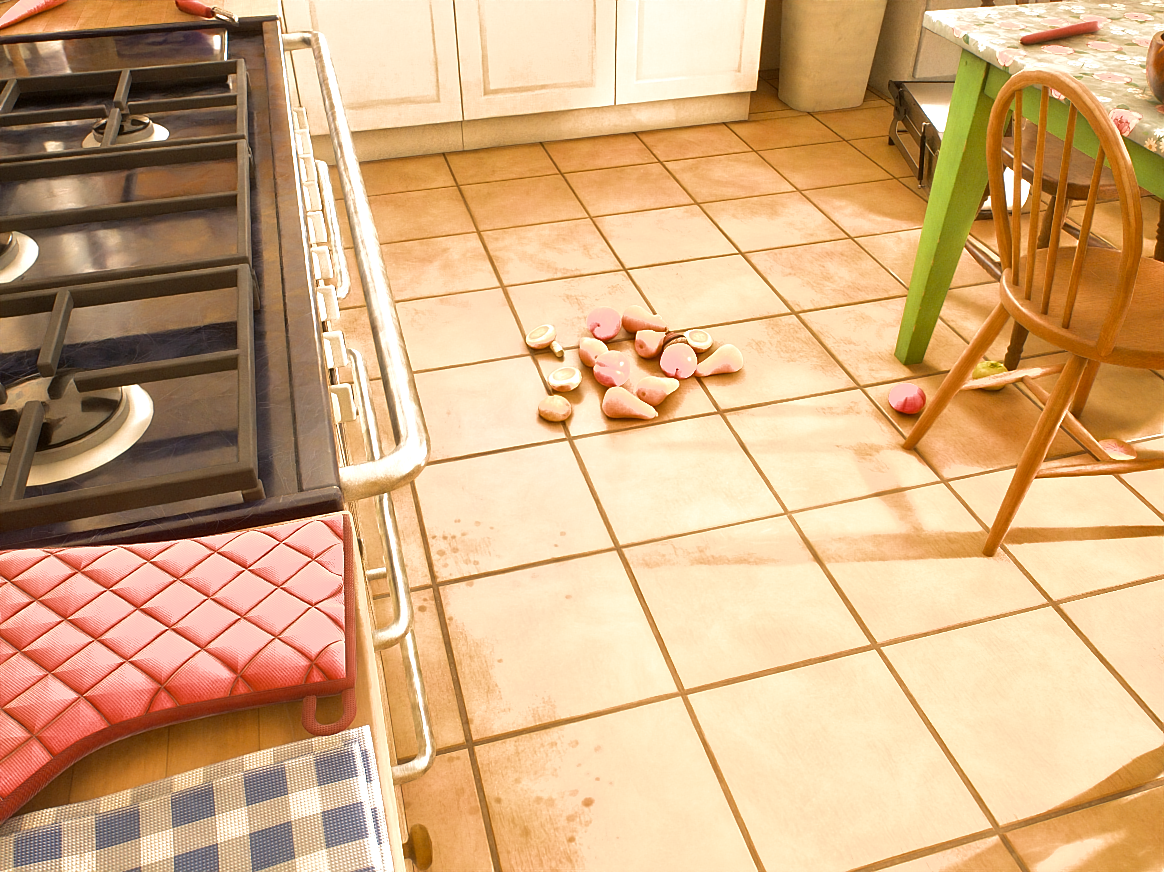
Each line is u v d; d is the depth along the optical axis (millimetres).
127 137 1054
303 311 752
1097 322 1655
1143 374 2277
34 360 728
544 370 2297
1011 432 2103
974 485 1964
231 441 650
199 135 1089
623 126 3482
